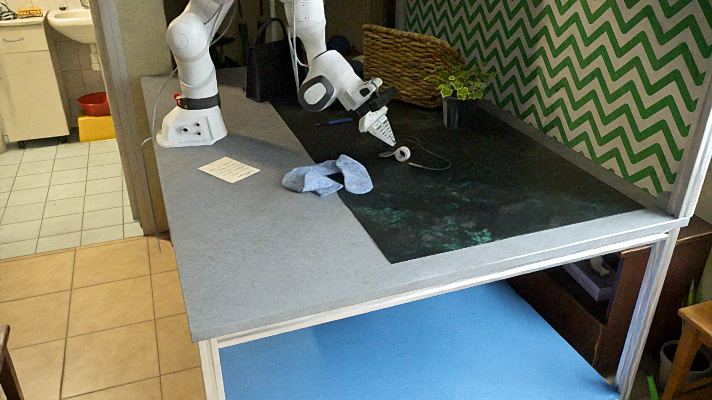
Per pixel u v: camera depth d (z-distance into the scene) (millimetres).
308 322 1201
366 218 1462
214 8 1718
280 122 2043
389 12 4273
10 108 3759
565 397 1748
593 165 1739
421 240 1373
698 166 1412
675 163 1491
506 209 1502
